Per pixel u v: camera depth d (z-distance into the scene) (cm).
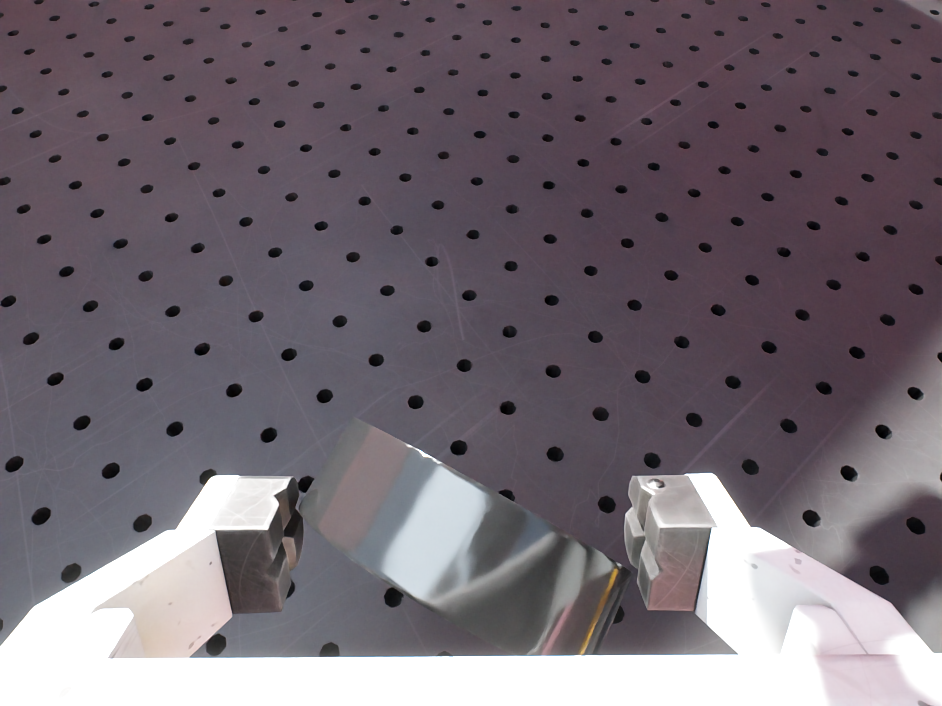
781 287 26.6
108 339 24.8
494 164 30.6
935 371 24.3
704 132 32.1
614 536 20.7
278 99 33.3
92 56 35.3
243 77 34.3
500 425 22.9
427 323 25.6
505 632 8.7
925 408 23.4
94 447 22.3
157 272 26.7
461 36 36.8
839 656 6.5
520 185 29.8
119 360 24.3
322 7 38.3
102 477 21.7
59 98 33.2
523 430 22.8
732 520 9.7
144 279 27.0
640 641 19.0
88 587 8.3
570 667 6.3
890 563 20.3
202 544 9.3
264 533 9.6
